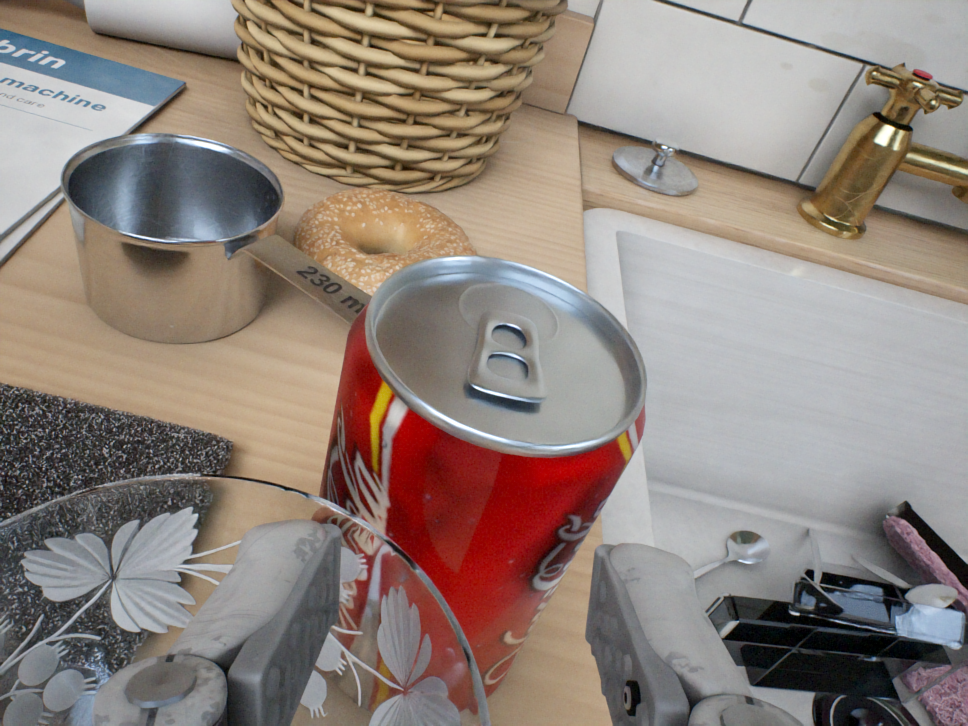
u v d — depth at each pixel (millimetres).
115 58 467
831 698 544
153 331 290
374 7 345
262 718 77
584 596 256
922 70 513
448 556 153
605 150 578
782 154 596
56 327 288
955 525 667
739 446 627
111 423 243
